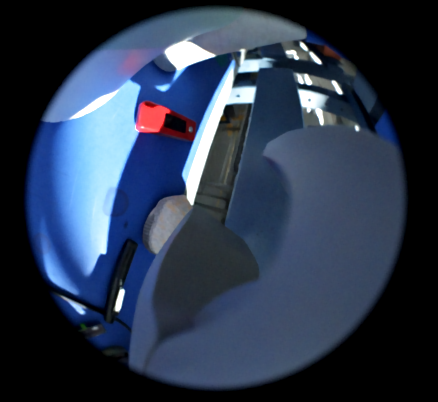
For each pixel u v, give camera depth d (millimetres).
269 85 183
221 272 61
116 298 77
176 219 135
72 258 52
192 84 143
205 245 63
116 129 80
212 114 217
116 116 75
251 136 175
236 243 90
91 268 70
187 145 177
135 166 111
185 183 193
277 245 133
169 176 159
